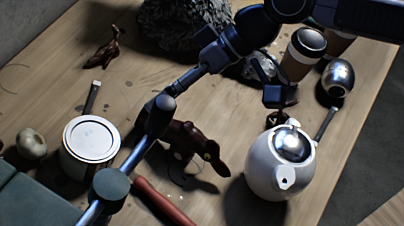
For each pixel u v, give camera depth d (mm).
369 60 1321
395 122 2563
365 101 1247
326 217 2193
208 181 1032
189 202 999
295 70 1165
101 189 570
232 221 1001
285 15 750
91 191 574
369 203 2283
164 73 1139
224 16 1147
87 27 1149
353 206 2254
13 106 1008
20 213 676
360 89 1263
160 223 963
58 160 971
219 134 1094
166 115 595
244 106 1148
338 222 2195
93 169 937
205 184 1027
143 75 1122
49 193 698
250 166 983
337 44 1238
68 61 1091
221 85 1162
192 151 1003
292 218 1037
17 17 996
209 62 778
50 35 1113
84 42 1126
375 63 1321
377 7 733
